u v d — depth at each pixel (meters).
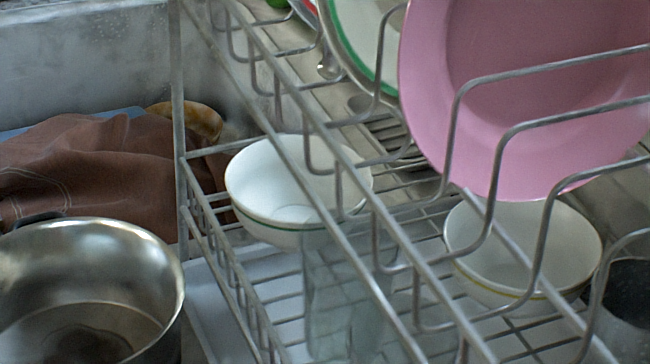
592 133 0.615
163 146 1.236
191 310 0.856
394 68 0.645
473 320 0.496
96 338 0.851
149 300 0.867
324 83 0.666
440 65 0.562
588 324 0.461
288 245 0.799
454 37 0.568
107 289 0.881
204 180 1.192
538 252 0.490
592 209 0.929
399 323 0.493
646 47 0.575
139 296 0.872
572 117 0.515
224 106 1.442
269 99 1.312
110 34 1.340
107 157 1.166
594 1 0.598
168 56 1.387
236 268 0.747
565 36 0.598
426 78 0.555
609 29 0.609
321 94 1.183
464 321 0.427
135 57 1.369
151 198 1.140
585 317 0.870
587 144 0.615
